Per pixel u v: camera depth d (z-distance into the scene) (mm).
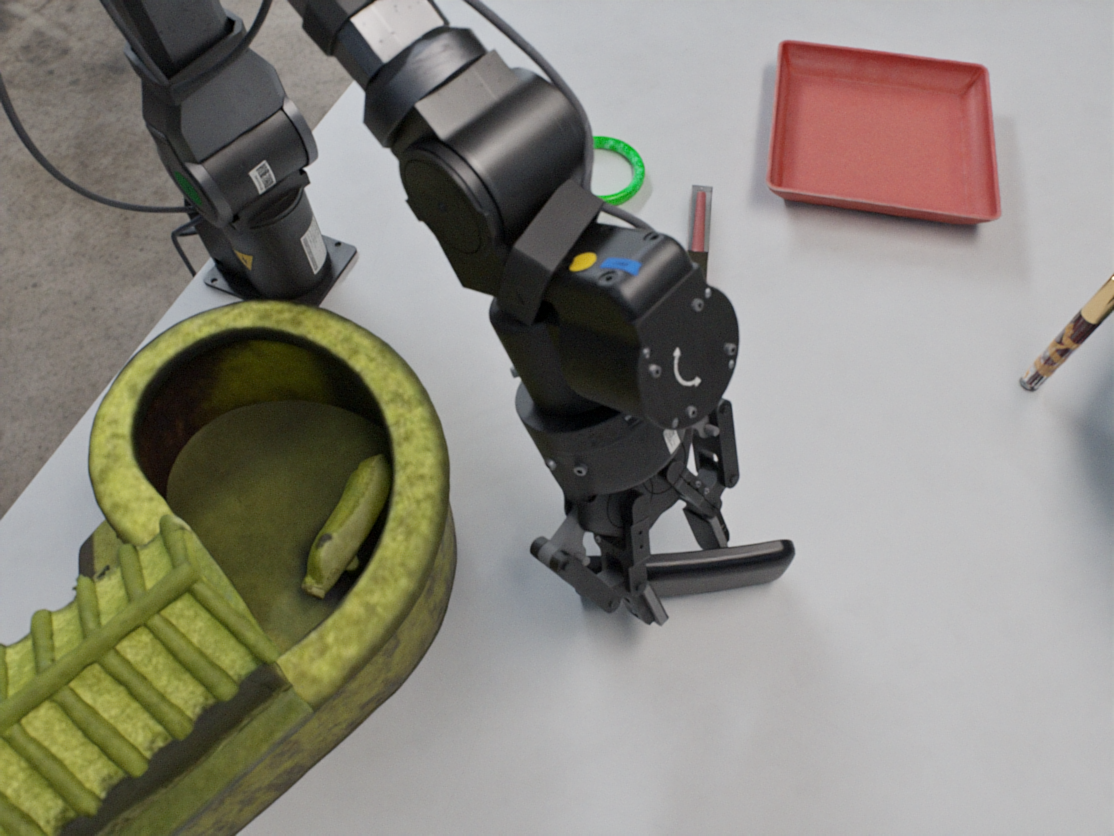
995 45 779
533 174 320
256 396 592
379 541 454
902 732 495
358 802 482
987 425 591
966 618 526
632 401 323
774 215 685
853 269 657
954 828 470
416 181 332
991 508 561
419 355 626
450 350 628
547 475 578
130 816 384
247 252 599
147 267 1564
